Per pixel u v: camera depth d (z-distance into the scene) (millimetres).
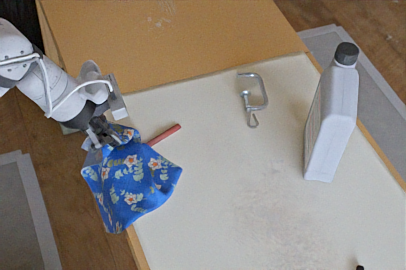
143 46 1418
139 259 1072
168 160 1212
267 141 1263
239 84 1362
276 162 1230
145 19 1479
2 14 2037
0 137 2140
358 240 1128
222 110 1309
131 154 1193
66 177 2053
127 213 1121
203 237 1109
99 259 1870
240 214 1146
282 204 1167
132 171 1173
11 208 1957
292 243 1114
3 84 887
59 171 2066
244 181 1194
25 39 877
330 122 1060
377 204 1183
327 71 1091
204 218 1134
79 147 2136
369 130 2282
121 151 1207
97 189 1250
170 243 1096
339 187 1202
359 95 2395
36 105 2244
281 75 1390
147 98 1315
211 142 1250
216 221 1132
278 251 1102
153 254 1080
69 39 1415
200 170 1204
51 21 1449
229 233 1118
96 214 1970
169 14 1497
